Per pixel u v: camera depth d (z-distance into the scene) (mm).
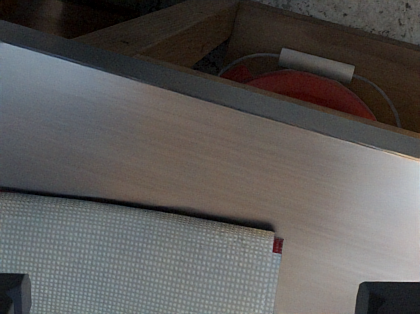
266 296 274
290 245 271
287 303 277
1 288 99
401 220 263
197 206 273
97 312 282
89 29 1036
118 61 285
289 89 802
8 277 102
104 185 277
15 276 102
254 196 269
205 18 740
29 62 270
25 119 276
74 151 276
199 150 268
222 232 268
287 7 1135
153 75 278
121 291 278
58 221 275
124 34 538
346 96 794
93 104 270
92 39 490
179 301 275
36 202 276
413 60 969
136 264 275
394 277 268
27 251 277
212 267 271
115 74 267
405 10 1110
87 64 269
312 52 986
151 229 273
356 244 267
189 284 273
